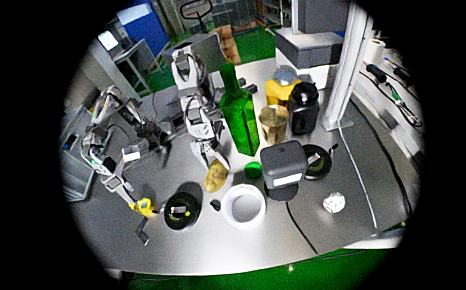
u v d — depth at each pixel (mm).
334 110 410
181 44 1495
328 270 801
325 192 343
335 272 781
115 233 378
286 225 321
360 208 300
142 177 484
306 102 351
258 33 3567
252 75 707
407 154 358
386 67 579
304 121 403
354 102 486
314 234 297
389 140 374
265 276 868
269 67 725
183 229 339
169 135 522
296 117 393
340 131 419
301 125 418
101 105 303
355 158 372
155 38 4042
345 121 439
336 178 356
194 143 371
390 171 326
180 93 344
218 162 396
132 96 2278
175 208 364
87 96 1760
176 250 330
